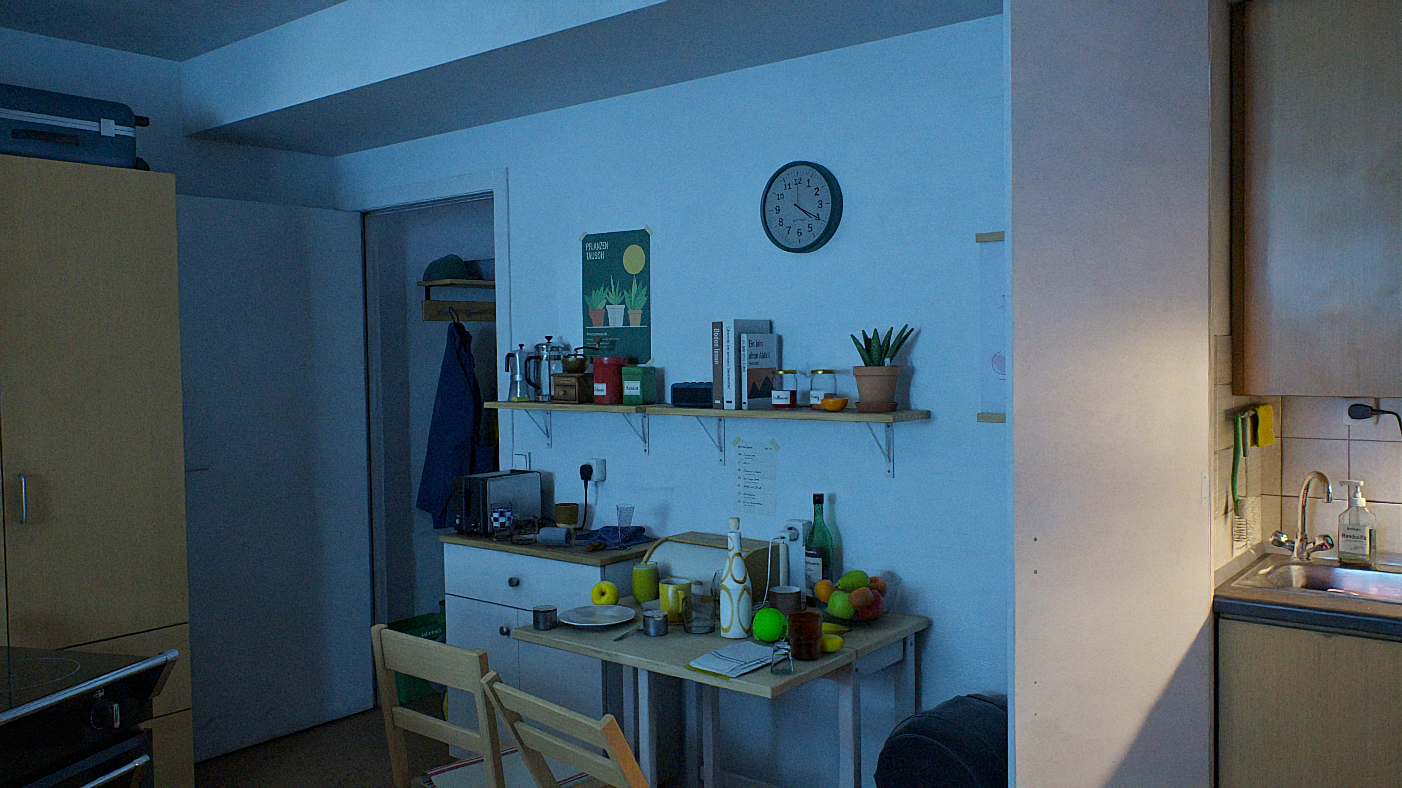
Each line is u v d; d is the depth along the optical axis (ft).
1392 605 7.419
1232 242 8.483
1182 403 7.595
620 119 11.200
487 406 11.772
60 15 11.039
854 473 9.598
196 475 12.465
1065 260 7.107
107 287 10.427
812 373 9.367
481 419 16.456
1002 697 8.802
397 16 10.223
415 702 14.612
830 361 9.713
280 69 11.522
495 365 16.661
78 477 10.239
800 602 9.030
